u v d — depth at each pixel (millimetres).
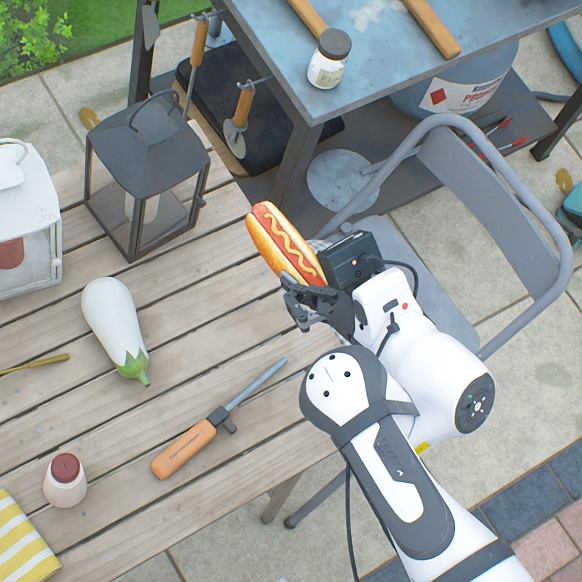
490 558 981
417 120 2586
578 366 2561
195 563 2173
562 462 2442
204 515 1493
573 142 2858
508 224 1856
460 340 2002
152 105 1450
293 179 1942
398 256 2053
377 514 1136
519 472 2409
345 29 1822
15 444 1481
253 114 2432
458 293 2578
